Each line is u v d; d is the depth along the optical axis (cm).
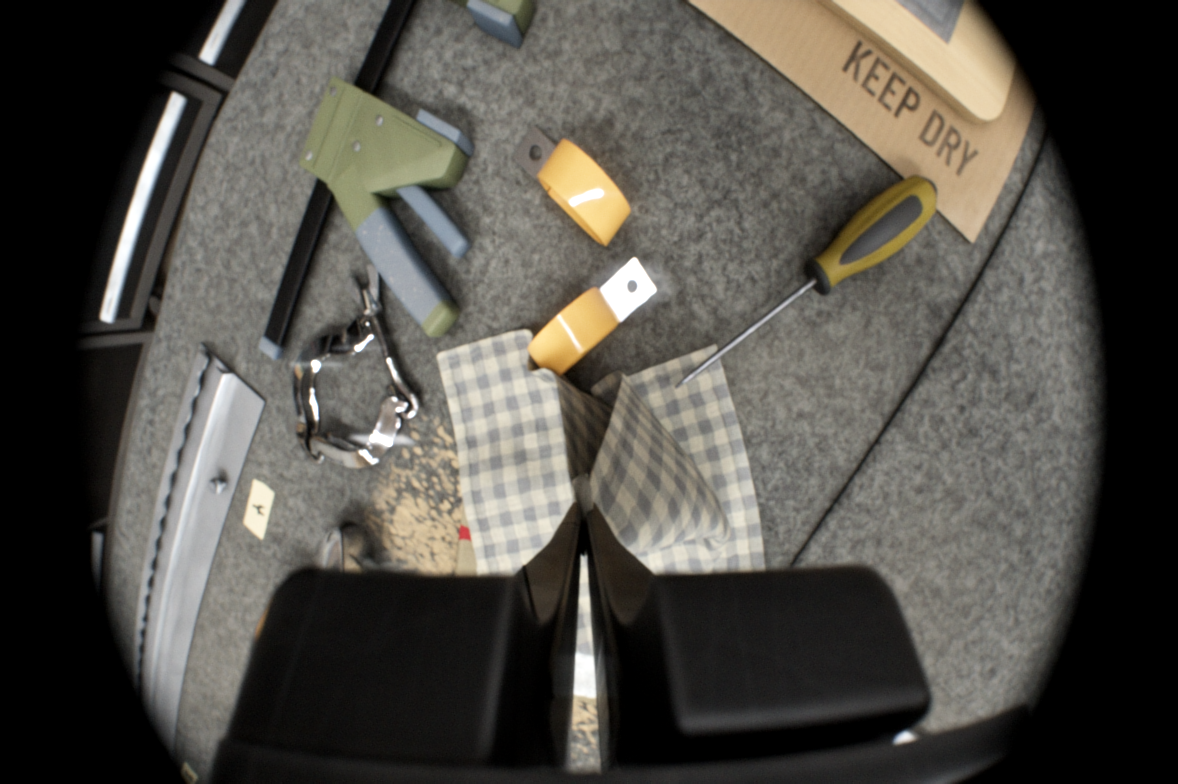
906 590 34.2
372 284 34.6
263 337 35.6
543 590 8.0
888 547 33.9
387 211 33.0
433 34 32.8
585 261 34.0
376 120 31.5
